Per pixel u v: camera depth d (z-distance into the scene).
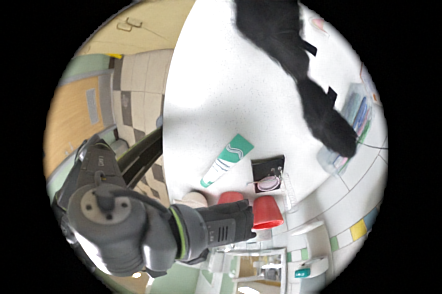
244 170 0.233
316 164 0.185
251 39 0.071
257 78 0.120
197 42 0.093
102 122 0.937
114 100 0.958
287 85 0.113
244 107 0.152
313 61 0.067
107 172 0.072
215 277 0.476
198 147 0.215
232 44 0.091
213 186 0.289
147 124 1.168
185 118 0.180
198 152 0.223
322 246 0.092
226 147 0.201
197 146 0.214
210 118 0.174
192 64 0.119
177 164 0.258
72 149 0.395
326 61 0.051
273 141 0.178
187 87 0.144
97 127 0.856
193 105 0.163
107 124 1.067
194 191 0.325
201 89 0.145
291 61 0.058
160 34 0.253
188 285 0.588
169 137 0.211
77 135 0.474
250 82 0.126
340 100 0.080
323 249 0.081
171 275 0.668
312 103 0.079
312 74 0.083
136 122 1.170
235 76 0.125
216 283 0.393
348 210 0.077
